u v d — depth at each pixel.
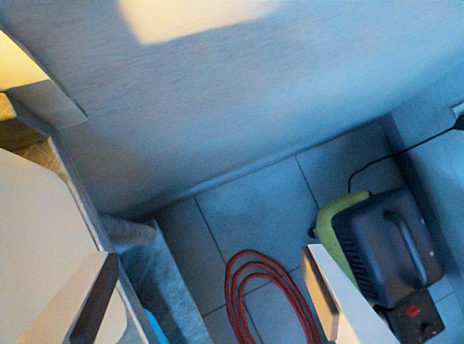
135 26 0.229
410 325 0.967
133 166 0.533
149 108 0.360
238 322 1.134
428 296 0.989
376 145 1.327
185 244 1.118
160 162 0.578
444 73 0.960
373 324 0.081
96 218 0.286
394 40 0.494
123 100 0.319
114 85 0.288
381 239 0.892
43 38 0.205
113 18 0.213
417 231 0.922
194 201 1.135
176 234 1.113
